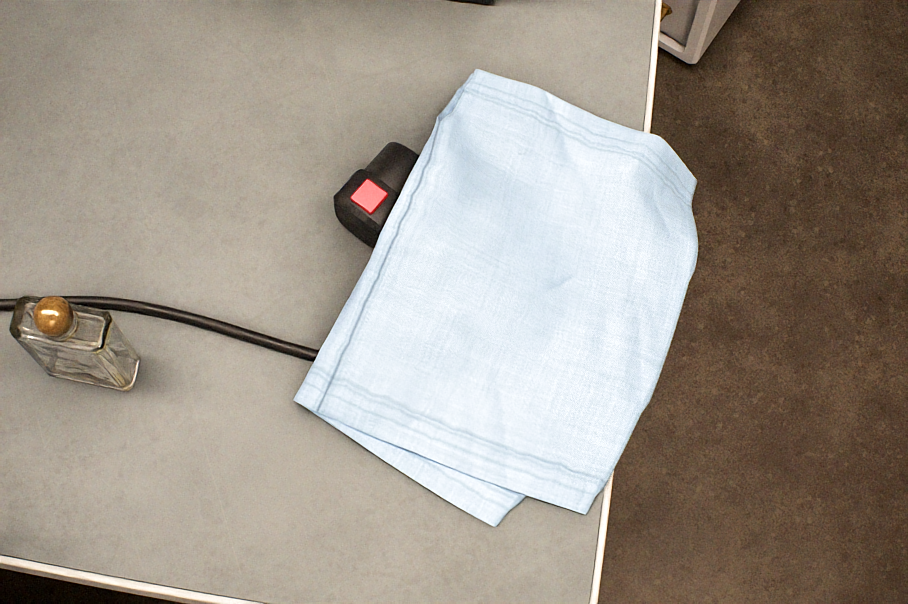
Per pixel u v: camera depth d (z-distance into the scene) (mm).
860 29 1652
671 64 1633
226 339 702
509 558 665
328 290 711
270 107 745
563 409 684
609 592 1429
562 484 674
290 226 722
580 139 732
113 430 686
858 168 1589
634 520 1454
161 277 713
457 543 668
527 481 673
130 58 756
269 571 663
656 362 699
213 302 709
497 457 677
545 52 756
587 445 680
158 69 754
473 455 677
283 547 667
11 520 671
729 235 1561
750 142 1599
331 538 669
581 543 667
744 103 1616
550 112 731
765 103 1617
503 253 690
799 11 1660
